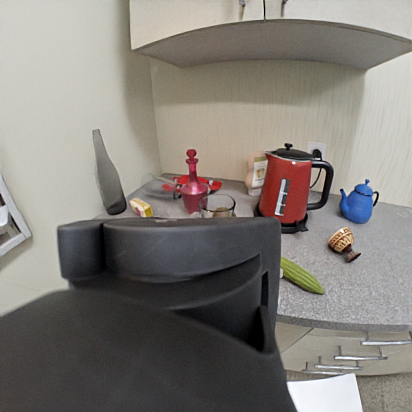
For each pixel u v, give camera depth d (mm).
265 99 594
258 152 592
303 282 280
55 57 294
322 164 391
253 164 584
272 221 67
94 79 445
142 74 647
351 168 575
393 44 176
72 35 306
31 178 332
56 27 250
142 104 703
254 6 236
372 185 560
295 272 293
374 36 184
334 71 437
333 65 428
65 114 390
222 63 577
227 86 620
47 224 392
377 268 289
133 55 562
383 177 522
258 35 326
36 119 311
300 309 251
